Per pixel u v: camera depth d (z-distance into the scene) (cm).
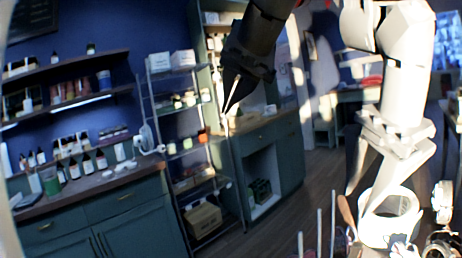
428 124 13.7
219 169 196.8
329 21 332.0
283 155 200.1
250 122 183.6
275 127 191.3
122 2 146.5
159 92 171.7
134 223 103.7
